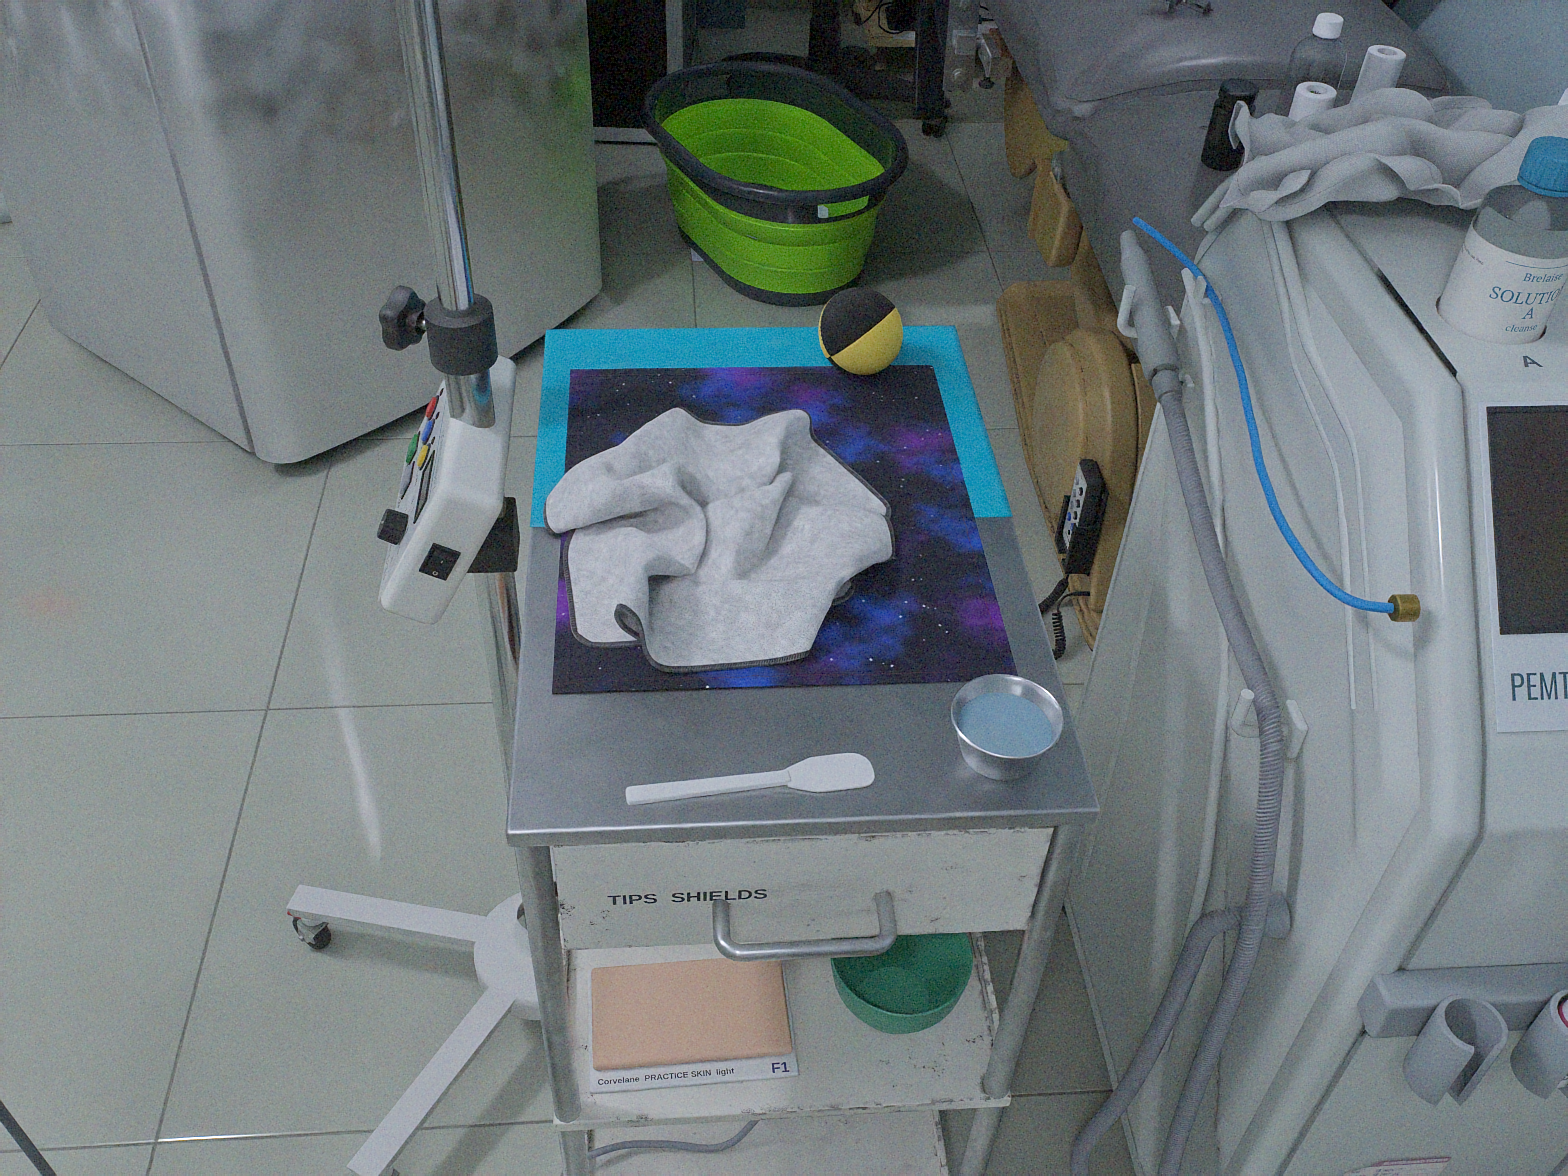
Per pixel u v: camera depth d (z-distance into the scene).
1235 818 1.065
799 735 0.825
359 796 1.787
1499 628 0.801
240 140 1.876
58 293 2.372
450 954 1.624
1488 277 0.828
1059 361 2.054
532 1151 1.457
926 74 2.501
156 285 2.124
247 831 1.741
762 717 0.834
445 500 0.987
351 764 1.825
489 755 1.844
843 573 0.886
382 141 2.030
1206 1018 1.156
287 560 2.108
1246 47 1.869
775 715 0.836
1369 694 0.850
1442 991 0.885
